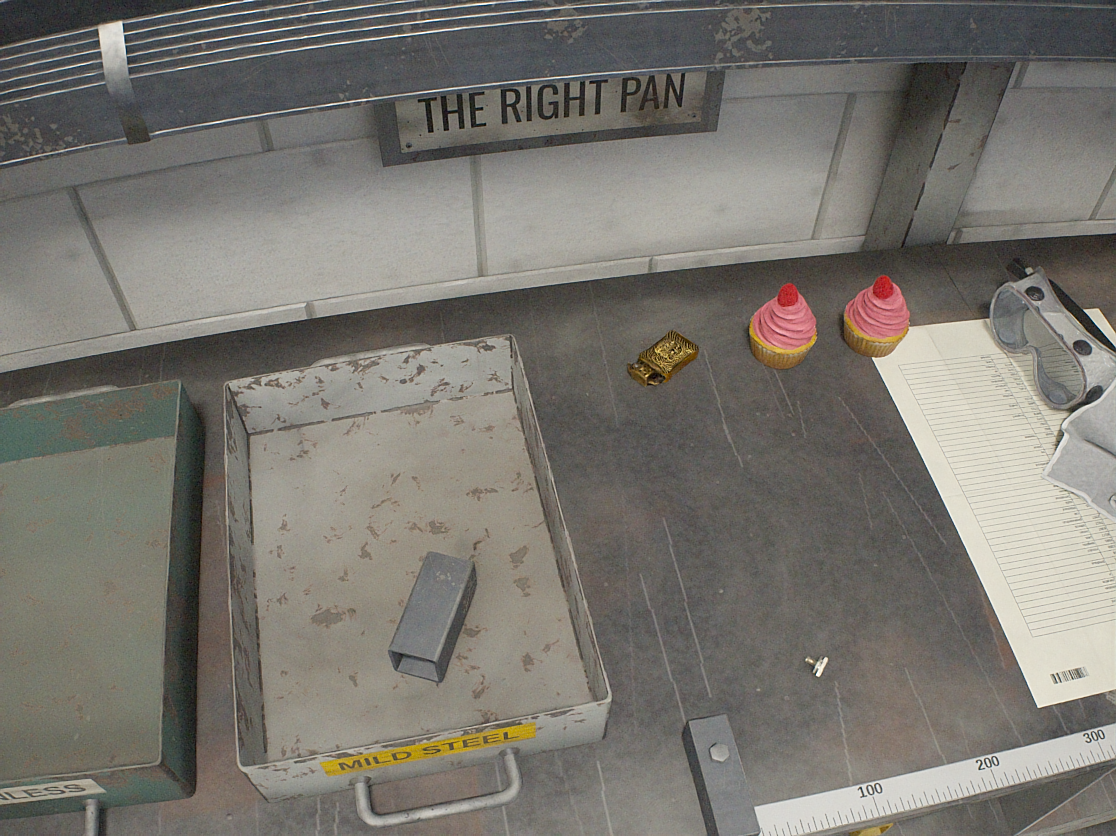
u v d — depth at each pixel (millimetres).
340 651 744
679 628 755
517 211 1001
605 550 795
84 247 928
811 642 747
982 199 1085
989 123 881
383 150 874
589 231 1042
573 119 878
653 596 771
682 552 793
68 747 700
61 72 453
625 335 929
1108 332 936
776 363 896
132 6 552
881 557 789
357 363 817
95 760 695
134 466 846
